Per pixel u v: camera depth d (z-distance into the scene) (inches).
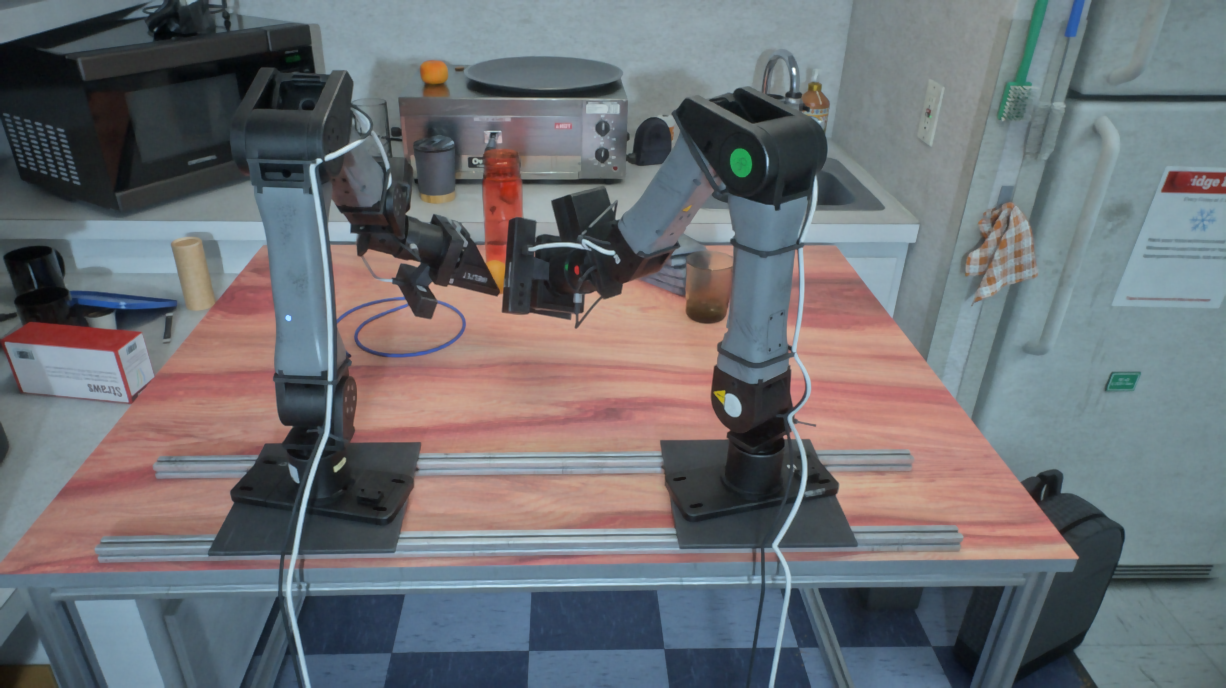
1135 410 68.86
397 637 73.97
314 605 77.10
